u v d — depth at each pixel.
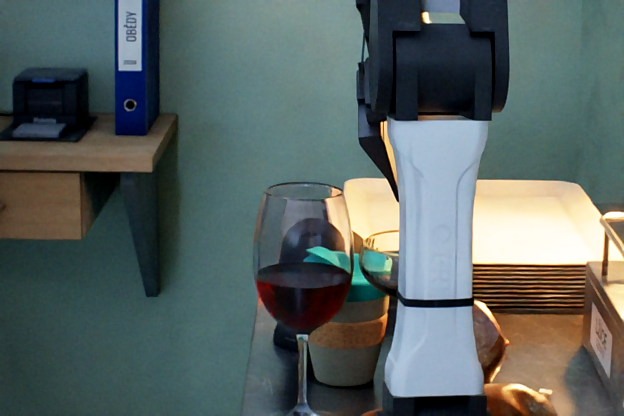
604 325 1.539
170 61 2.916
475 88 1.051
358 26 2.922
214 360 3.037
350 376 1.517
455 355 1.068
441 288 1.063
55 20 2.889
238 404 3.058
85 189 2.580
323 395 1.497
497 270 1.810
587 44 2.880
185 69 2.921
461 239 1.064
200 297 3.010
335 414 1.447
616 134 2.577
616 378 1.469
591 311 1.620
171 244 2.986
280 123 2.951
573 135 2.985
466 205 1.062
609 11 2.653
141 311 3.010
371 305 1.499
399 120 1.045
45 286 2.990
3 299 2.991
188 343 3.027
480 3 1.055
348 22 2.920
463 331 1.070
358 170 2.977
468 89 1.054
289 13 2.910
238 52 2.920
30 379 3.026
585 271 1.812
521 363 1.607
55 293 2.994
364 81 1.382
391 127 1.068
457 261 1.065
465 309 1.069
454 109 1.070
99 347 3.020
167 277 2.999
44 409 3.040
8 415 3.039
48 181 2.531
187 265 2.996
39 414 3.042
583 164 2.909
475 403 1.070
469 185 1.062
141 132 2.696
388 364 1.098
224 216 2.981
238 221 2.984
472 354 1.073
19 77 2.699
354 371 1.516
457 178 1.058
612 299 1.514
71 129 2.720
